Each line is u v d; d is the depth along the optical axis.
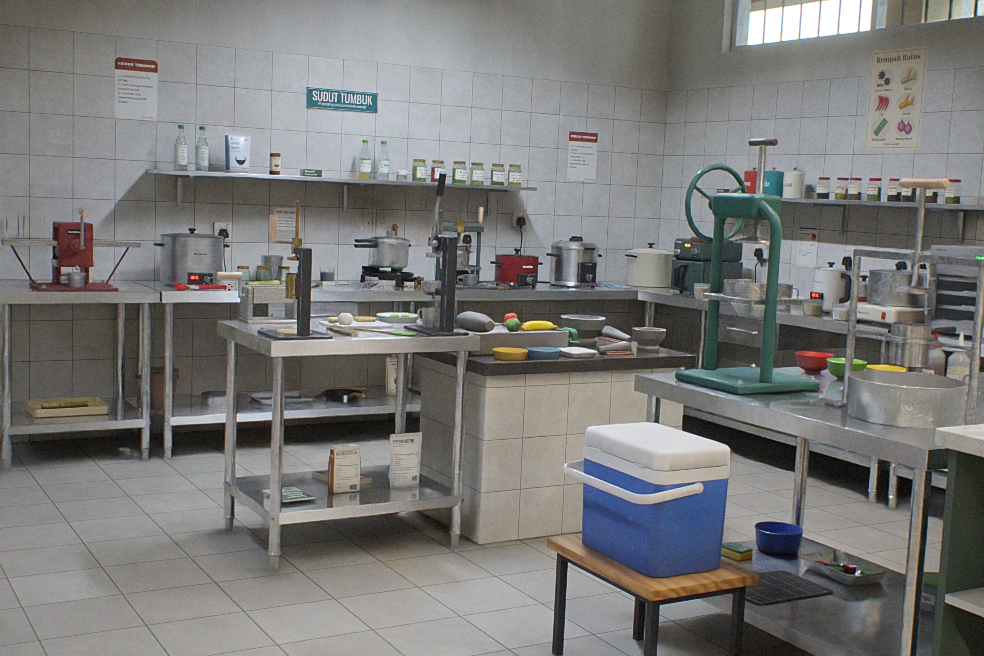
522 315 7.318
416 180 6.662
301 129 6.483
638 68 7.521
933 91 5.874
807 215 6.615
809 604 3.457
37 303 5.343
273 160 6.269
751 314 3.609
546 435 4.671
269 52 6.346
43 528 4.547
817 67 6.532
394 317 4.734
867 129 6.234
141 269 6.152
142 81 6.042
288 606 3.825
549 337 4.803
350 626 3.676
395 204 6.810
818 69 6.526
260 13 6.298
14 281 5.769
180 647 3.456
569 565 4.374
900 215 6.061
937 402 3.066
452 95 6.905
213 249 5.903
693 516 3.205
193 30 6.138
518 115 7.136
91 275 6.034
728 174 7.167
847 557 3.836
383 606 3.863
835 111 6.425
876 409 3.113
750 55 6.985
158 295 5.601
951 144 5.788
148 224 6.142
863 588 3.625
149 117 6.080
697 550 3.229
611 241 7.578
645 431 3.396
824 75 6.489
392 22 6.669
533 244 7.296
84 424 5.531
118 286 5.752
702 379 3.601
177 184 6.169
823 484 5.824
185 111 6.166
